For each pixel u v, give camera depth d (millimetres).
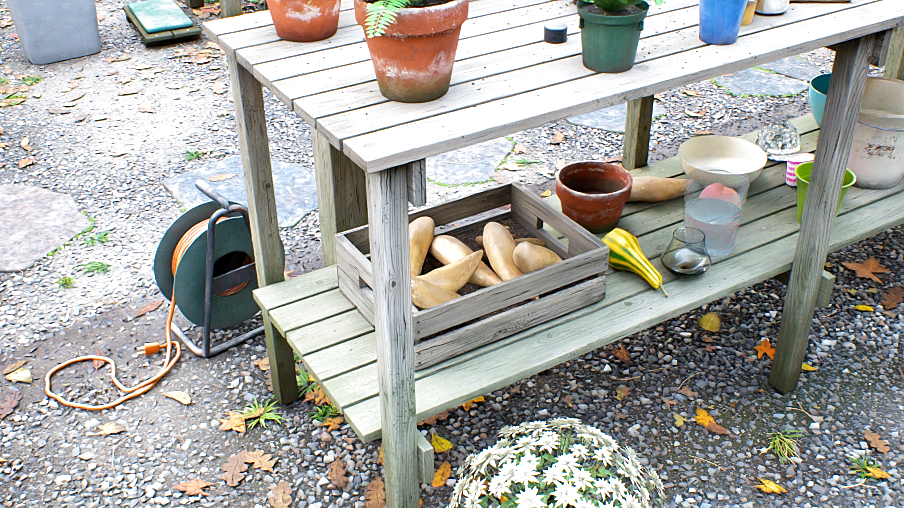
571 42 1551
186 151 3051
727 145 2260
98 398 2073
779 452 1915
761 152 2196
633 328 1760
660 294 1839
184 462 1911
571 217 2018
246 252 2162
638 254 1865
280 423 2002
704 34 1535
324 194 2003
